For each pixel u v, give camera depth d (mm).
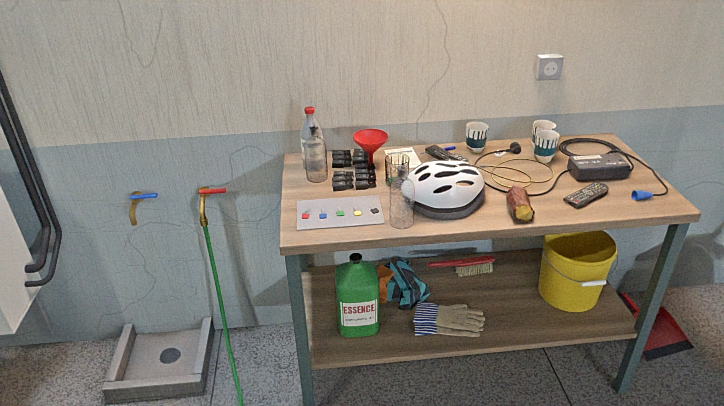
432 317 1998
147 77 1819
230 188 2079
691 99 2073
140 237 2156
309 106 1822
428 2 1782
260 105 1913
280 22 1768
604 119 2082
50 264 2011
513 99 1999
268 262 2287
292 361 2294
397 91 1937
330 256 2303
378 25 1806
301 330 1757
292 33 1791
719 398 2086
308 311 2083
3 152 1907
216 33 1766
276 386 2188
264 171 2055
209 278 2301
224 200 2105
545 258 1987
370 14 1784
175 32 1751
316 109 1943
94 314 2343
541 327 1986
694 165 2242
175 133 1937
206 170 2028
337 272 1903
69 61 1764
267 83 1873
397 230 1599
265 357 2315
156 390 2116
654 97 2053
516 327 1989
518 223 1615
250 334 2428
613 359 2263
